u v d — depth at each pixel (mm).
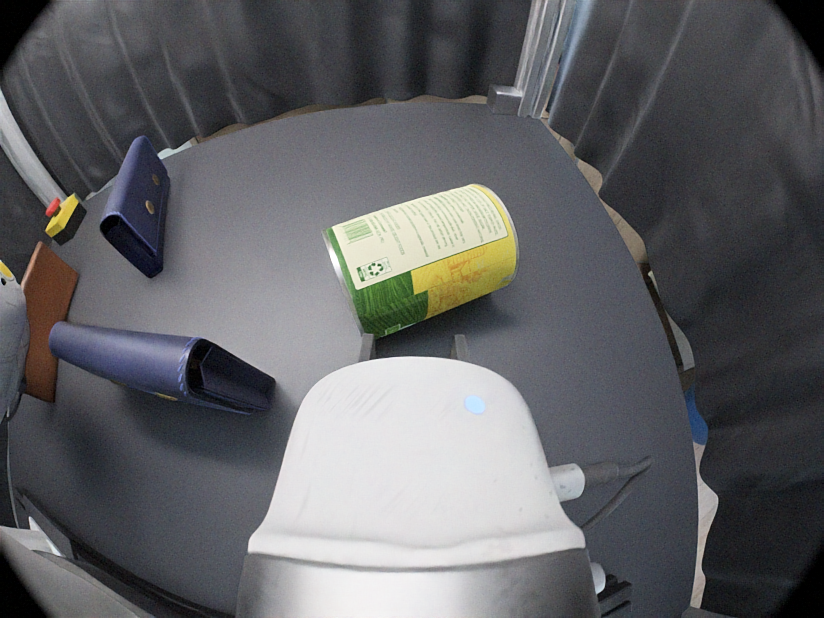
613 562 121
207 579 111
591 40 195
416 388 67
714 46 63
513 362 192
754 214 97
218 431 165
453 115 338
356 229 145
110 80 166
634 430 167
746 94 65
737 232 117
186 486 143
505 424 63
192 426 164
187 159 313
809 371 53
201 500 140
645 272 1229
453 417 60
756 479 80
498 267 161
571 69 250
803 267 62
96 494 118
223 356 123
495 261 158
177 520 129
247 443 163
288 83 312
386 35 269
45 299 154
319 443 58
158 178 243
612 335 201
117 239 165
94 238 255
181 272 222
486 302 212
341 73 303
